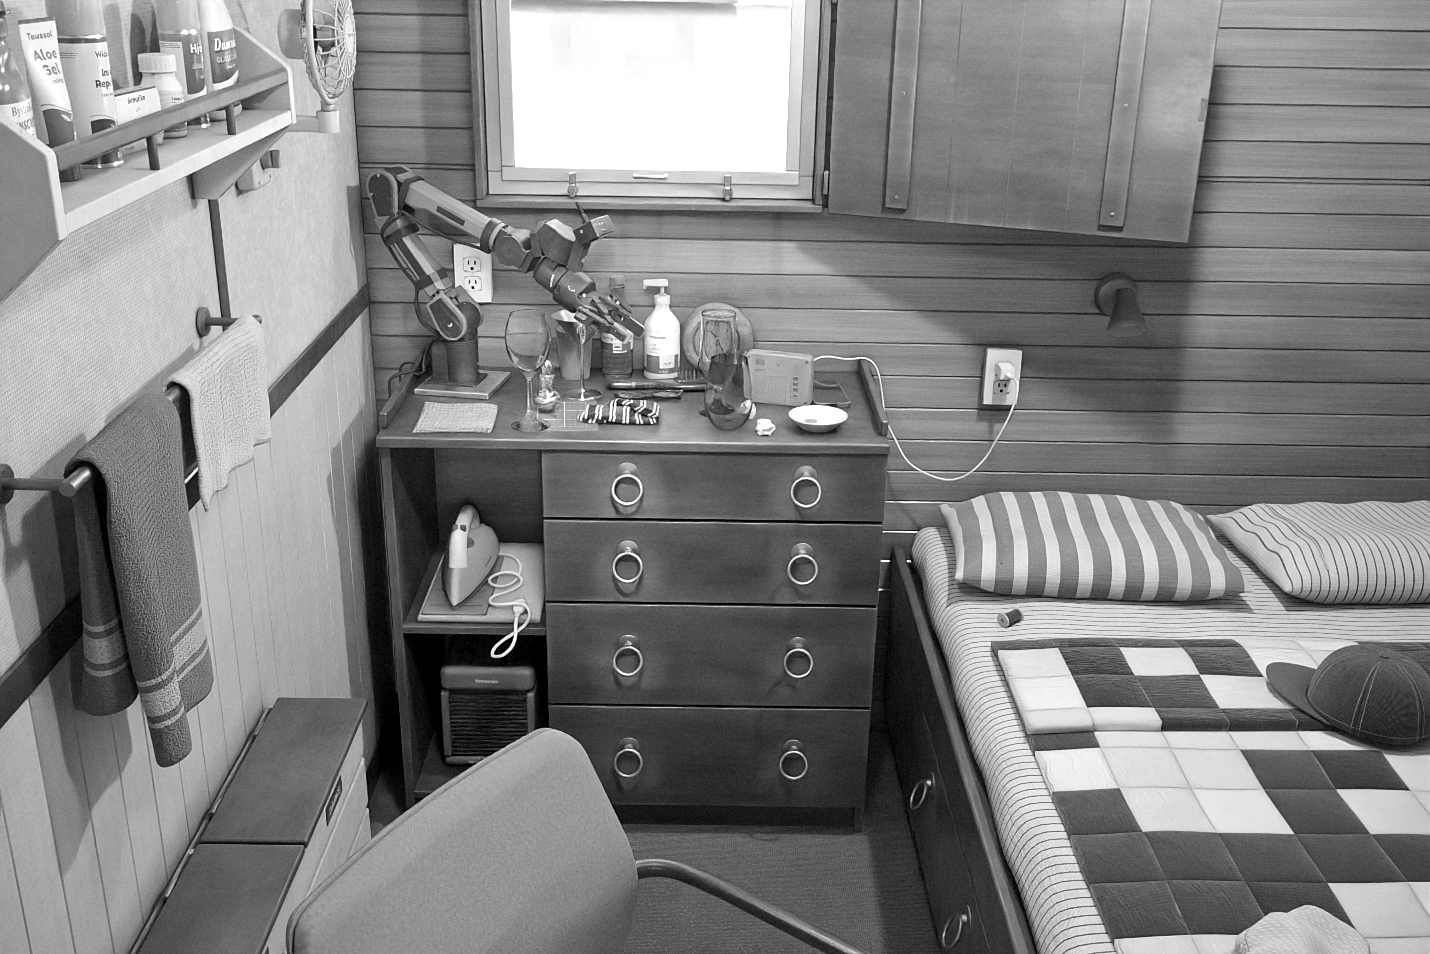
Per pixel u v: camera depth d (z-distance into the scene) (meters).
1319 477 3.050
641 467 2.573
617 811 2.892
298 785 2.004
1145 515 2.794
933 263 2.875
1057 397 2.981
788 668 2.726
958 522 2.864
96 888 1.616
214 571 1.997
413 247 2.727
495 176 2.799
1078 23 2.484
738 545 2.631
